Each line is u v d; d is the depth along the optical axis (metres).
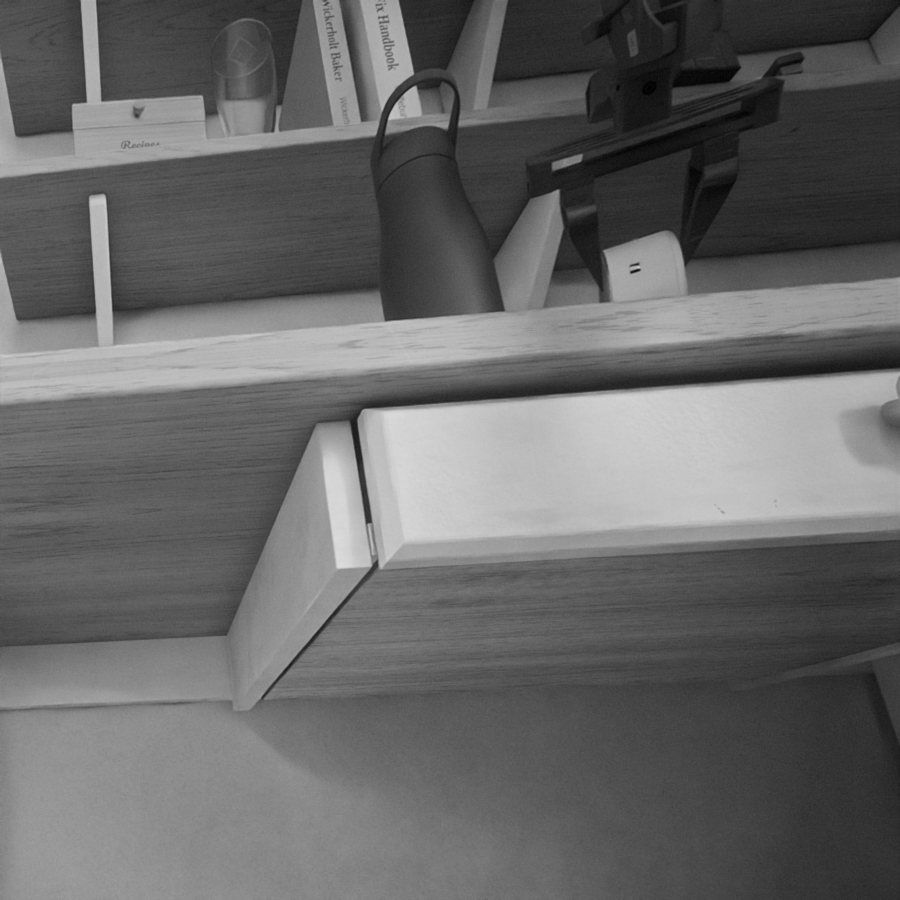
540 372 0.359
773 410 0.350
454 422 0.365
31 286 0.920
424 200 0.504
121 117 0.807
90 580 0.631
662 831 0.735
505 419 0.363
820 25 0.948
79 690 0.814
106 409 0.381
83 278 0.909
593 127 0.729
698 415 0.353
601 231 0.857
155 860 0.777
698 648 0.575
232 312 0.954
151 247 0.864
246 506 0.497
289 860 0.764
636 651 0.580
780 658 0.617
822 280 0.881
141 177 0.772
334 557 0.376
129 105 0.811
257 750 0.798
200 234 0.847
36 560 0.583
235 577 0.633
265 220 0.830
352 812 0.770
